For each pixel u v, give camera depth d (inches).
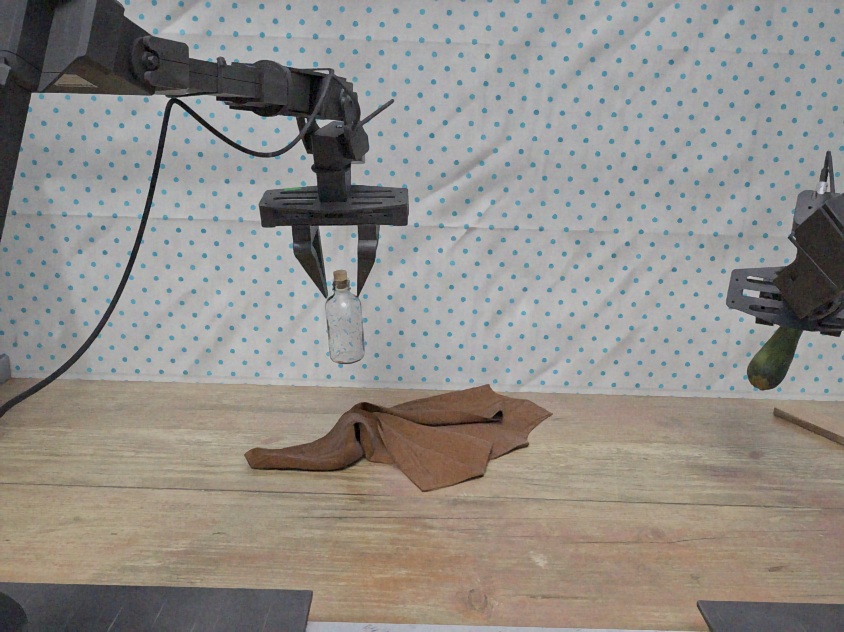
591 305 45.84
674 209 44.44
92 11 16.39
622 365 46.76
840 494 35.46
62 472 35.19
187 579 27.60
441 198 44.26
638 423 42.92
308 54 42.31
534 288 45.57
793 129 43.34
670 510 33.53
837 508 34.16
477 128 43.30
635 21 41.92
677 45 42.23
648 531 31.77
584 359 46.66
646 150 43.61
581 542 30.80
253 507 32.67
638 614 26.46
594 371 46.85
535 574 28.56
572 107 43.03
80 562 28.41
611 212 44.48
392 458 37.05
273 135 43.38
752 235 44.82
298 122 30.01
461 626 23.03
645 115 43.14
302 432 40.33
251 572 28.13
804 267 27.84
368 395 45.81
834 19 41.91
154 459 36.76
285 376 46.90
